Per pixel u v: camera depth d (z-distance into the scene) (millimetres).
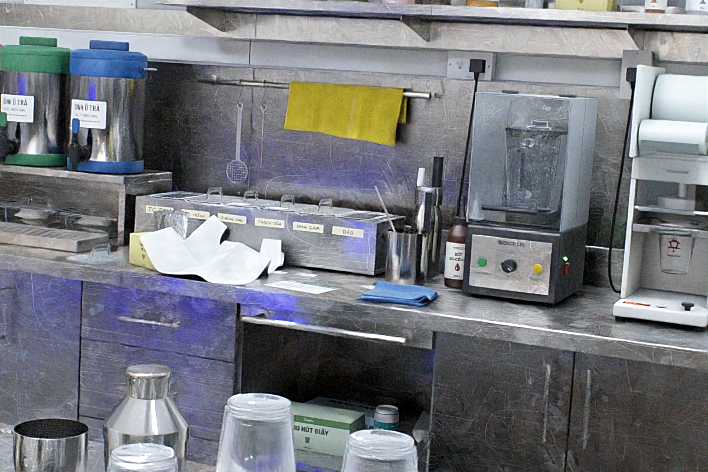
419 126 3384
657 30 3118
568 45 3203
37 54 3487
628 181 3178
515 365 2721
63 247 3280
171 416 1334
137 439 1311
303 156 3529
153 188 3536
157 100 3698
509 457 2748
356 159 3467
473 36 3299
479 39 3294
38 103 3508
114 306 3116
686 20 2835
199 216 3335
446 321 2730
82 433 1431
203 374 3034
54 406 3220
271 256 3209
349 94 3390
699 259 2921
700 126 2705
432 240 3201
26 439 1366
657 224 2799
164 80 3682
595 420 2663
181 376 3060
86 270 3090
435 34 3340
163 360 3076
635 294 2896
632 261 2856
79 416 3192
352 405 3251
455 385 2780
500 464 2758
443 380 2790
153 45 3650
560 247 2861
